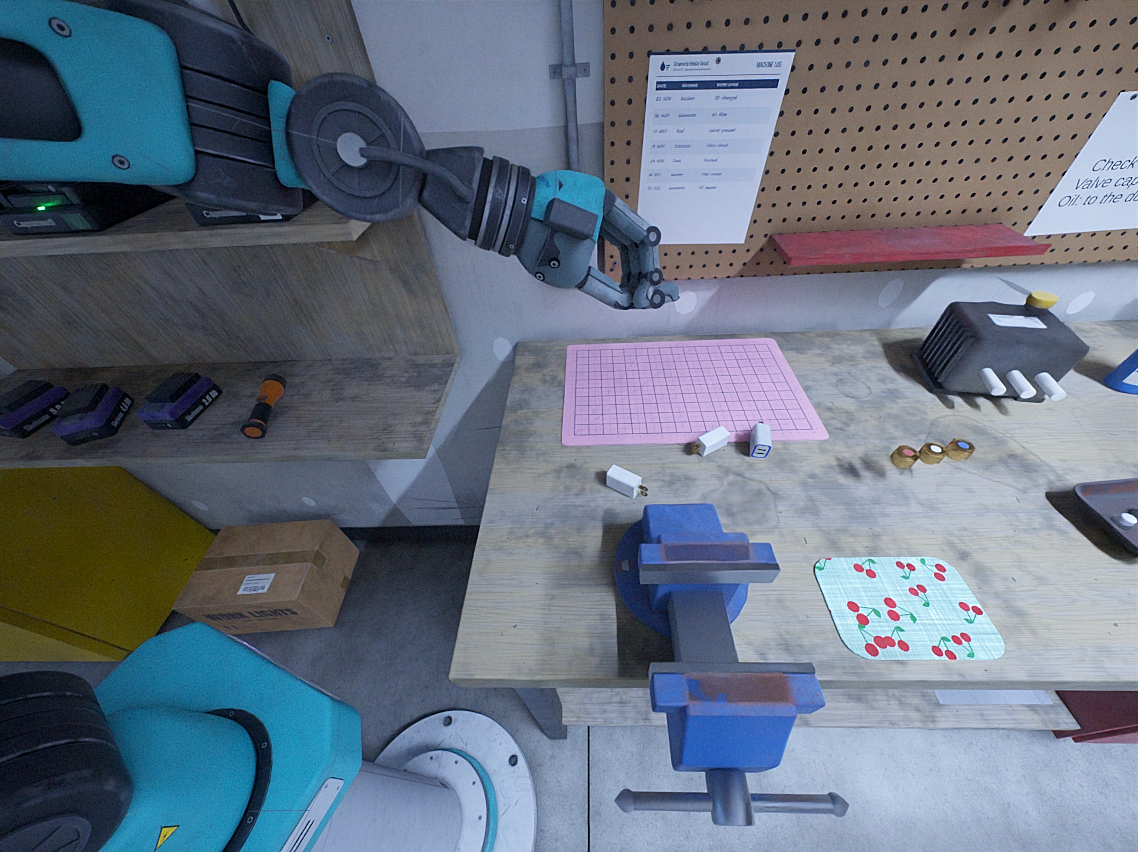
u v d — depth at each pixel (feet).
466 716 3.764
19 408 2.625
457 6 1.803
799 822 3.276
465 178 0.817
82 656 4.081
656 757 3.606
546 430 2.376
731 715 0.980
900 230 2.345
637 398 2.512
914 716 3.229
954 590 1.622
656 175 2.193
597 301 2.818
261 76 0.703
